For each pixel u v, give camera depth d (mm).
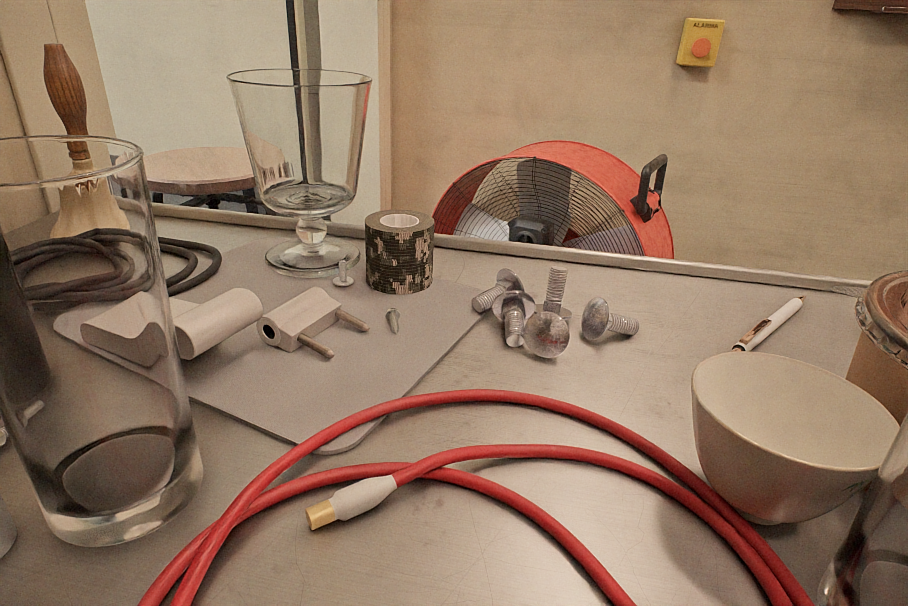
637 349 381
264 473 250
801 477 211
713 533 248
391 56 1634
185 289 418
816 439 263
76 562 222
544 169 1473
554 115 1629
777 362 272
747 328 413
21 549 226
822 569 234
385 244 412
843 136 1518
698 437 248
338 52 1516
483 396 320
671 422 314
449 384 337
